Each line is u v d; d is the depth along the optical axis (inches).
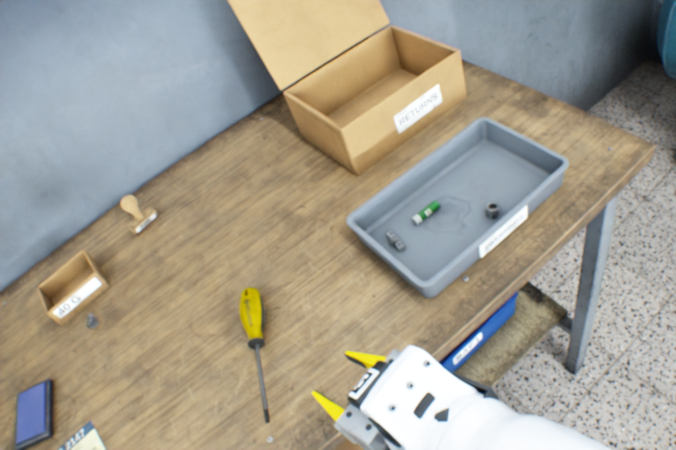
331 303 29.42
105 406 28.73
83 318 34.22
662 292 58.63
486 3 56.38
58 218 40.09
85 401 29.35
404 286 28.81
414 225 31.30
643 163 30.35
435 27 53.85
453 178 32.99
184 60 39.97
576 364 53.18
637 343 55.59
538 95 36.44
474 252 27.52
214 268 33.86
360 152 34.77
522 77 67.52
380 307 28.33
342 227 33.11
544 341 59.49
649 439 48.30
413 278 26.61
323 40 38.46
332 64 39.04
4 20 30.40
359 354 21.16
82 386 30.20
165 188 41.56
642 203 68.02
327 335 28.07
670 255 61.49
